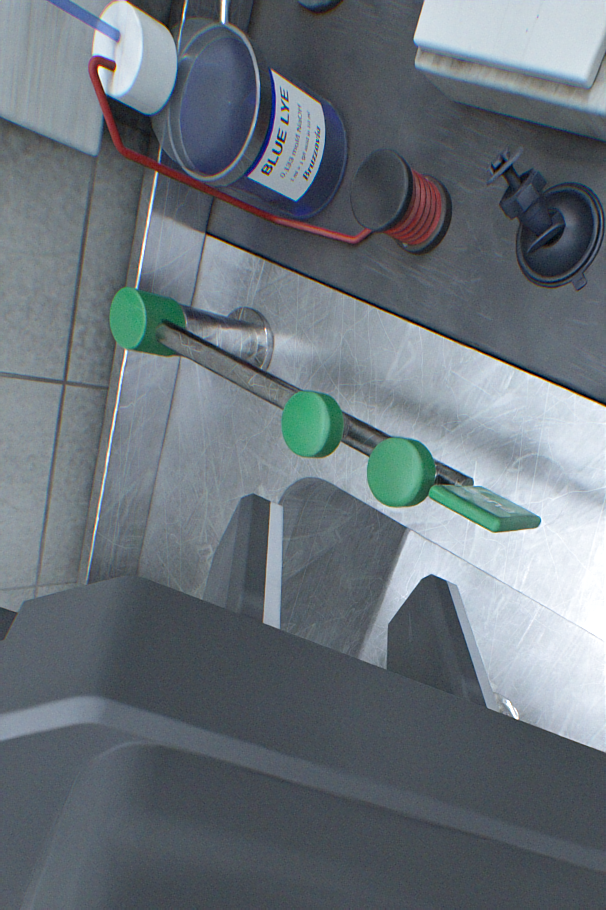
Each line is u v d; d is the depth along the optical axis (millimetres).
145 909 67
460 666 142
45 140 508
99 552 715
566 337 472
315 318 577
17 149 498
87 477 682
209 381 655
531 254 459
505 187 474
